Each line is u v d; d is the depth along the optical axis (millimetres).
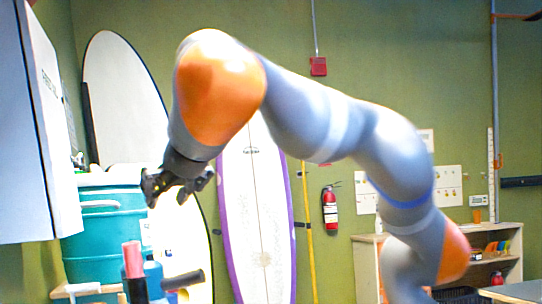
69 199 1220
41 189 1051
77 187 1528
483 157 4929
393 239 1411
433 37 4593
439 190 4810
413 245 1291
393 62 4505
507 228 4744
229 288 4315
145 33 3846
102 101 3438
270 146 3918
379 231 4454
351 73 4397
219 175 3824
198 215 2565
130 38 3818
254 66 773
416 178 1030
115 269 1572
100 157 3487
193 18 3937
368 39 4404
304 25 4214
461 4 4636
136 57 3465
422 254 1325
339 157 966
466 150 4859
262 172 3902
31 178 1042
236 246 3869
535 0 4875
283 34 4170
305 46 4240
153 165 2468
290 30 4183
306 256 4494
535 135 5085
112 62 3432
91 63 3407
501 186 5013
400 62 4526
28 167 1038
